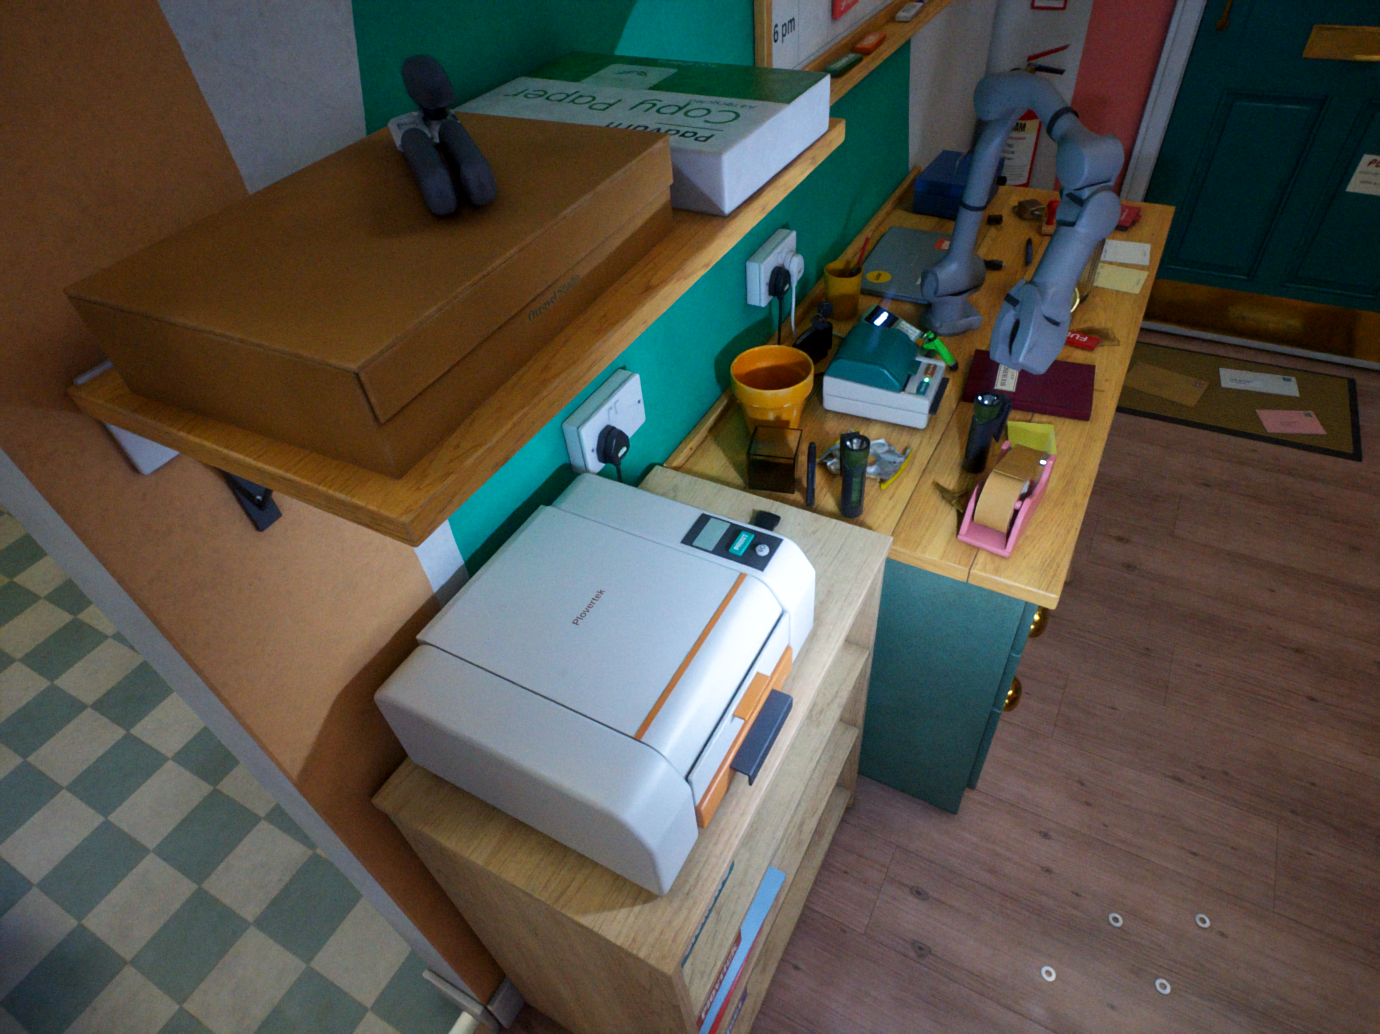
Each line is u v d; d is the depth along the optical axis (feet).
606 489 3.413
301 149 2.113
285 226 1.720
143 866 5.664
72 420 1.821
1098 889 5.113
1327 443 7.882
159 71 1.772
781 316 4.986
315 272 1.551
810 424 4.786
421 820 2.958
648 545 3.167
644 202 1.942
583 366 1.729
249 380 1.476
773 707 2.998
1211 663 6.234
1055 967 4.816
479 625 2.936
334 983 5.030
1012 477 3.825
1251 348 9.122
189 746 6.344
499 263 1.535
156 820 5.909
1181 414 8.350
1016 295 4.089
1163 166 8.386
